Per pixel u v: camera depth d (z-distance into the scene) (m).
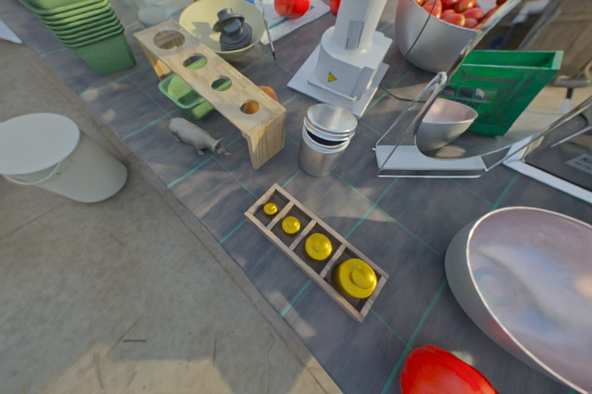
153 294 1.032
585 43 0.257
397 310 0.340
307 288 0.347
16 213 1.174
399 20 0.519
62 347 0.953
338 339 0.321
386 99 0.530
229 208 0.398
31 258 1.088
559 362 0.305
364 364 0.311
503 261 0.376
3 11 0.582
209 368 0.928
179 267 1.082
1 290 1.034
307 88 0.525
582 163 0.403
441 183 0.437
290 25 0.631
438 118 0.319
